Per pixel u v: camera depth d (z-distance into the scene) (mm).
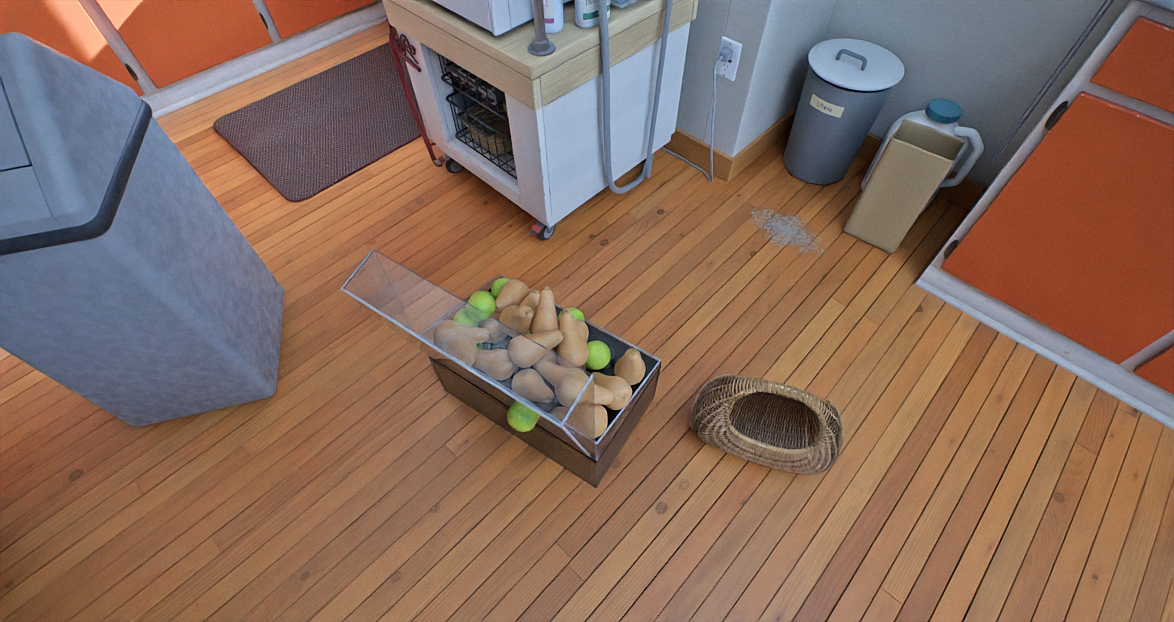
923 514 1197
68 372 1093
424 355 1438
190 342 1118
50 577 1112
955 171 1738
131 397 1206
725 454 1285
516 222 1730
